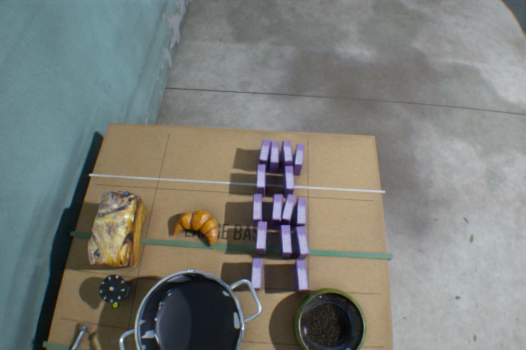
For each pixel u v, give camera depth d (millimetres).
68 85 951
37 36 786
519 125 1700
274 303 806
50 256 908
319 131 1681
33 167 822
